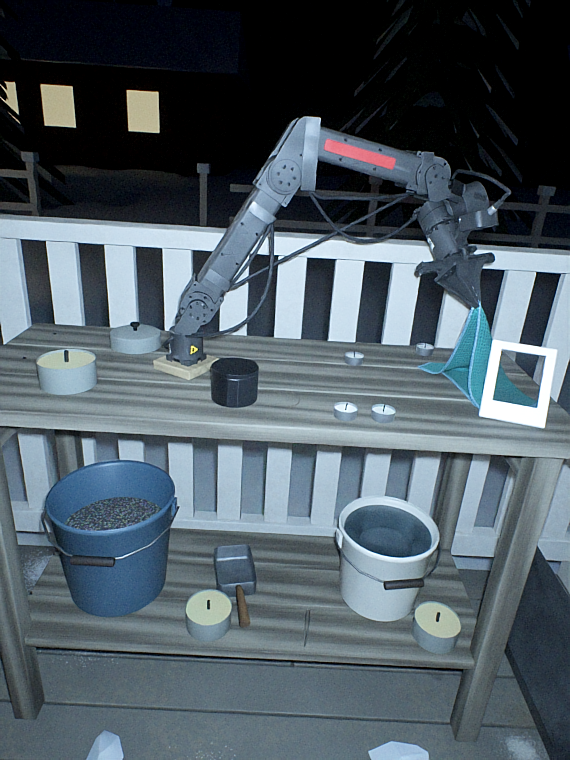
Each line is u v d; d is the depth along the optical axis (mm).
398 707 1186
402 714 1171
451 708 1191
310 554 1297
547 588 1189
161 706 1156
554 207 6926
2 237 1149
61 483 1120
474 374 935
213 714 1146
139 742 1084
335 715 1162
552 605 1172
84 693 1171
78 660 1244
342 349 1145
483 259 916
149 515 1164
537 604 1249
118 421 812
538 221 7026
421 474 1403
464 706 1085
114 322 1247
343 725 1141
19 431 1364
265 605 1152
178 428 815
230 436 820
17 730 1091
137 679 1209
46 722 1109
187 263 1191
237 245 900
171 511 1113
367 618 1129
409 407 902
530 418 858
